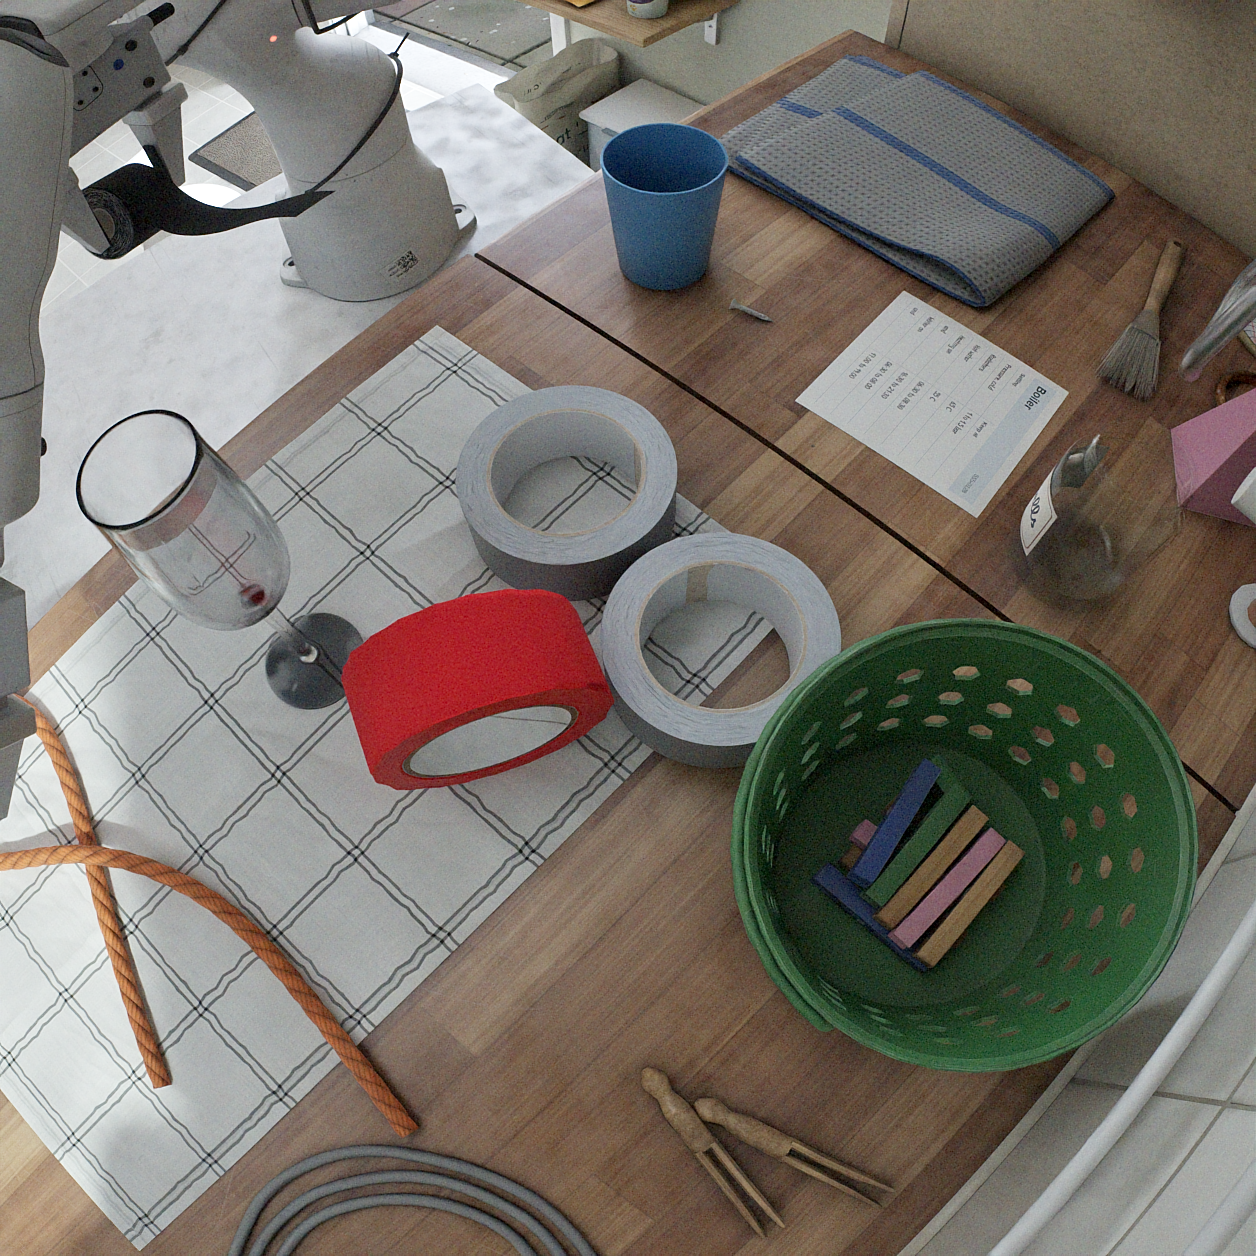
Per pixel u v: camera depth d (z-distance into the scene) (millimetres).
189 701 504
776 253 616
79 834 465
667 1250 404
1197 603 523
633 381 576
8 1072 425
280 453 559
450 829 480
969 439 561
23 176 216
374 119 628
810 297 601
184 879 458
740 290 603
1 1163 405
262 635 518
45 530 718
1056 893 451
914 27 685
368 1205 405
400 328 595
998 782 484
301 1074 434
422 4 2175
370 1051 440
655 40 1198
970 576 529
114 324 798
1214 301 612
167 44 493
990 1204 381
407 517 542
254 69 537
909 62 710
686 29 1396
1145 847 386
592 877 472
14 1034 433
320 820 481
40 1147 411
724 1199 413
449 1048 441
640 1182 417
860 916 447
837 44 717
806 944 456
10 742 292
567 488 548
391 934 461
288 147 631
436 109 895
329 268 764
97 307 808
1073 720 498
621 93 1540
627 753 493
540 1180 417
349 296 788
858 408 568
